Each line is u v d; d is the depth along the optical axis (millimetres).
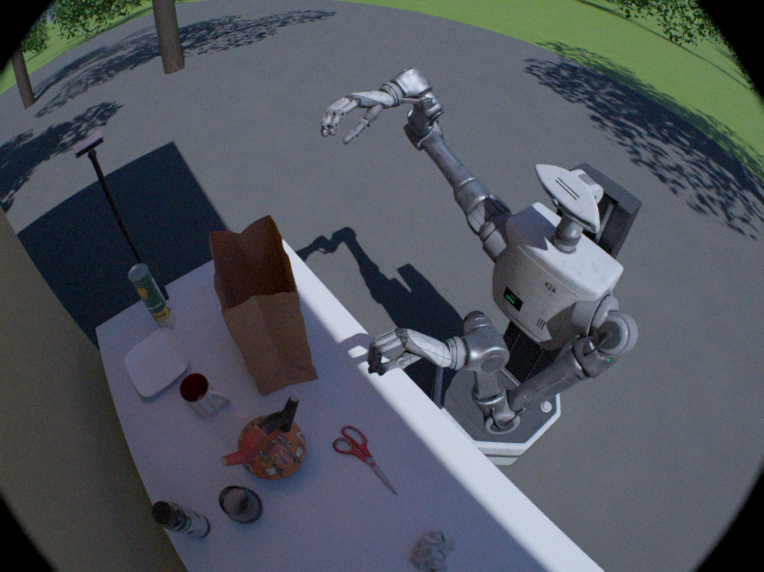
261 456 762
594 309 798
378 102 820
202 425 911
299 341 875
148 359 1027
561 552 671
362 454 866
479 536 728
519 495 787
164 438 876
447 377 1534
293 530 745
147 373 995
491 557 689
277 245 974
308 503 792
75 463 625
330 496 805
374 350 739
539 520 737
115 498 718
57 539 370
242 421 926
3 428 401
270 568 676
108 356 1033
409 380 1009
